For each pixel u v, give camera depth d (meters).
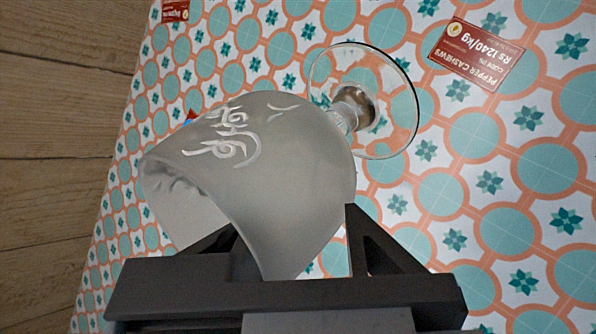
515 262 0.424
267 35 0.631
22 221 0.842
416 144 0.487
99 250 0.985
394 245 0.125
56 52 0.730
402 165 0.498
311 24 0.578
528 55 0.412
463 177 0.454
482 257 0.444
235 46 0.676
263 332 0.085
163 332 0.097
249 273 0.114
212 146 0.123
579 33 0.385
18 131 0.747
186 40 0.756
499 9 0.427
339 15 0.549
